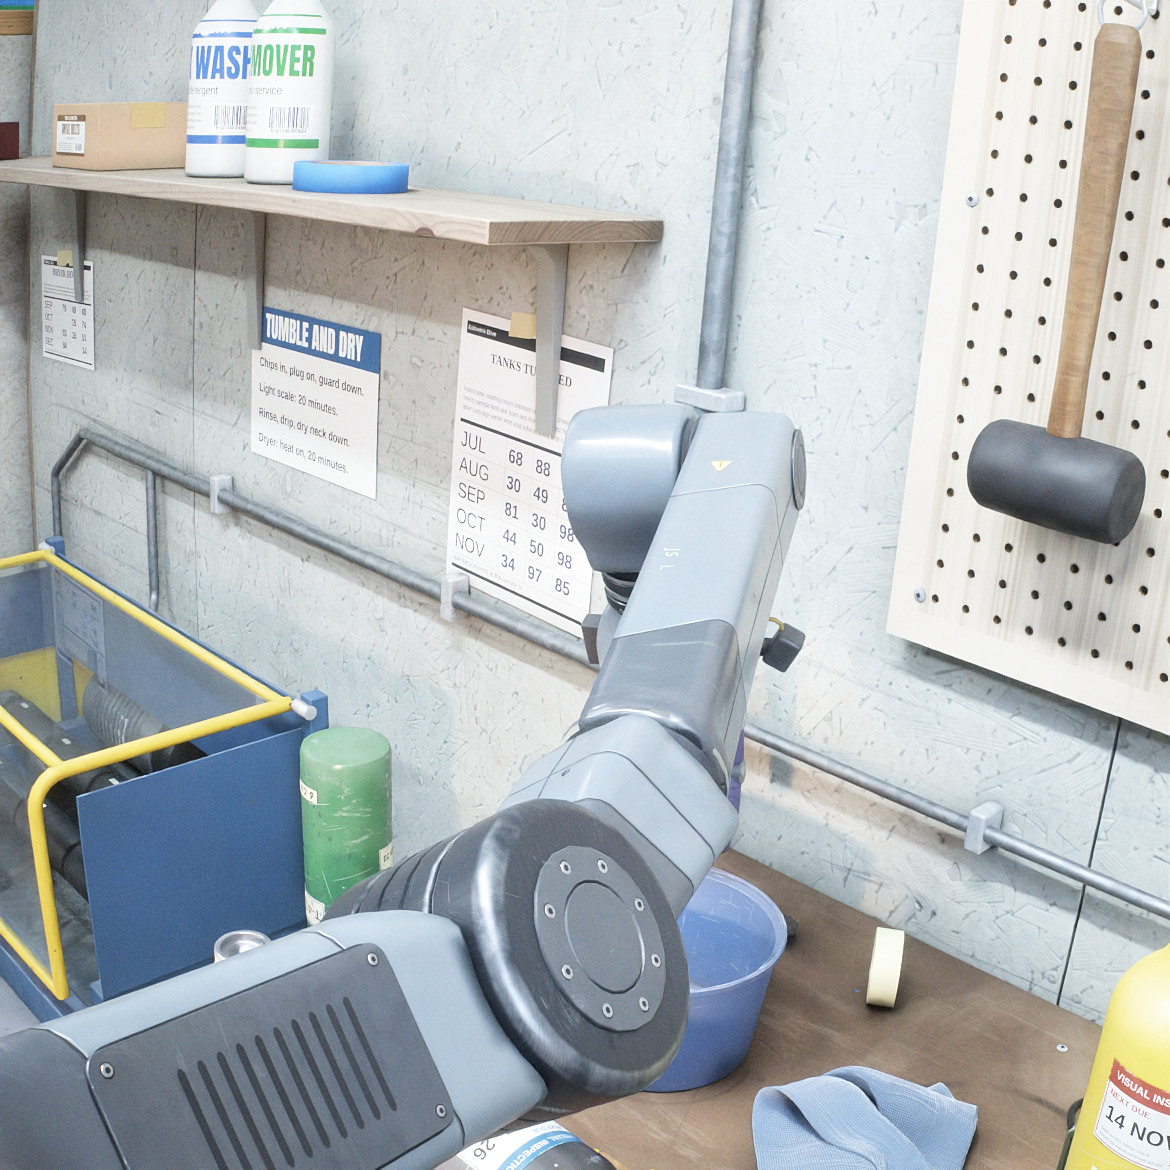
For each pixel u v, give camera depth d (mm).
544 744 1345
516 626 1296
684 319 1121
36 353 1939
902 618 1020
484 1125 408
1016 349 914
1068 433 844
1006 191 891
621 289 1157
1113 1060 581
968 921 1073
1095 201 795
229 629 1696
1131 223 842
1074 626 933
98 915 1159
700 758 600
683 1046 876
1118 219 846
